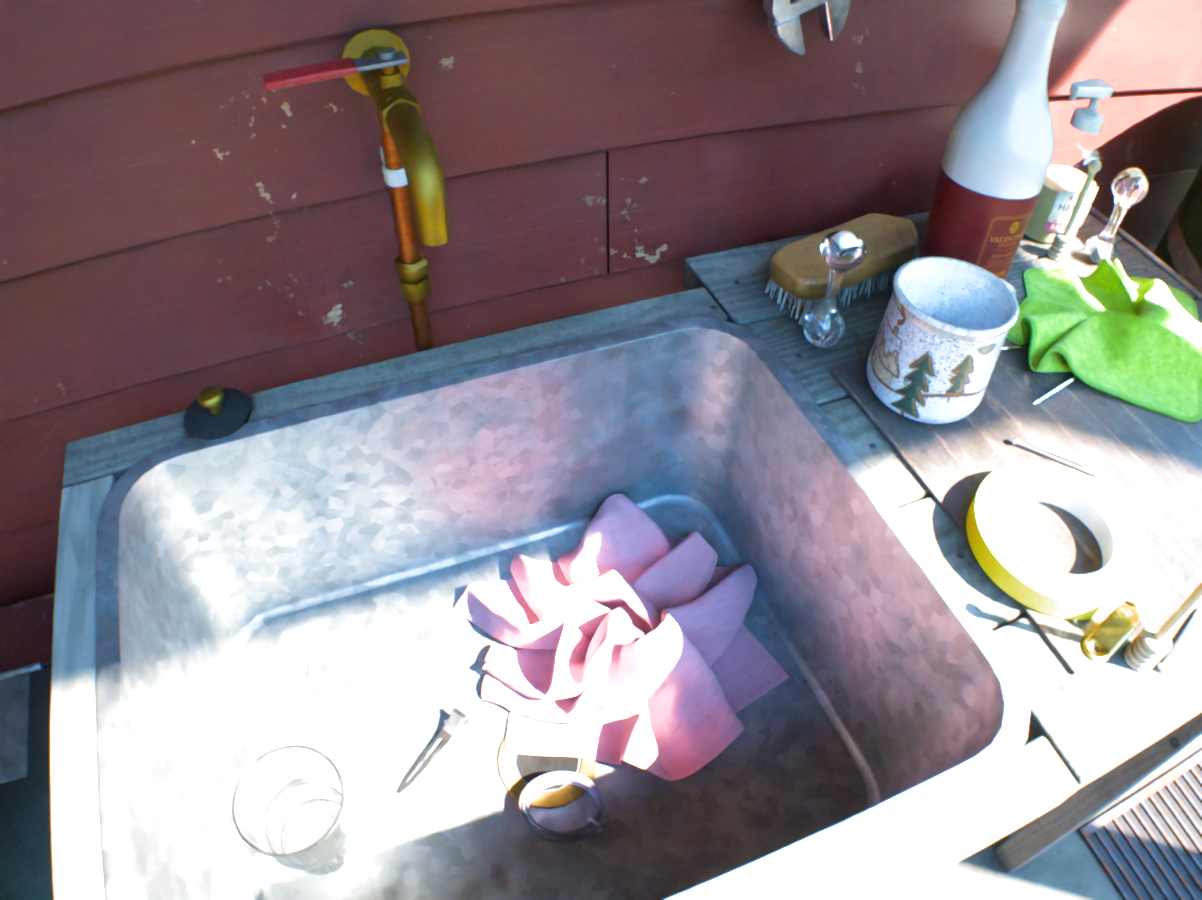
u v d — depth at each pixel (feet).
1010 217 1.963
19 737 2.082
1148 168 3.082
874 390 2.024
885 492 1.843
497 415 2.180
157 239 1.854
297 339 2.217
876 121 2.458
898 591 1.793
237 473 1.978
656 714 2.150
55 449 2.155
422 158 1.395
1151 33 2.571
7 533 2.259
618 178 2.270
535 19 1.866
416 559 2.426
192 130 1.730
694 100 2.160
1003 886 3.908
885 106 2.394
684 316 2.278
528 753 2.072
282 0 1.598
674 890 1.849
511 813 1.969
